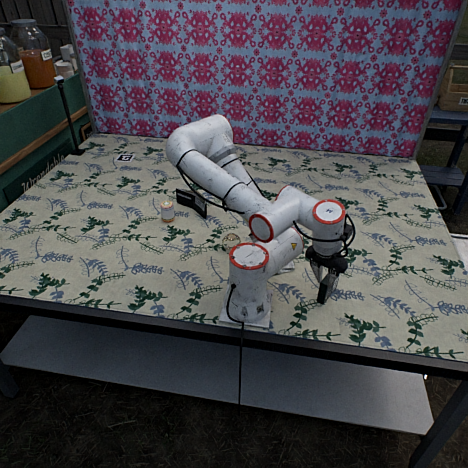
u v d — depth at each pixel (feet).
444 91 8.828
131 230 5.049
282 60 6.236
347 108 6.493
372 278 4.364
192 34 6.230
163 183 6.036
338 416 4.892
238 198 3.151
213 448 5.291
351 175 6.297
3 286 4.219
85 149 6.998
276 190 5.894
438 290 4.222
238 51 6.251
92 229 5.061
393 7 5.511
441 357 3.538
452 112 8.780
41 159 6.714
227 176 3.284
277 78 6.402
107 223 5.170
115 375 5.329
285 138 7.034
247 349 5.684
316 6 5.701
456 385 6.073
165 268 4.468
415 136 6.586
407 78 6.069
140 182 6.055
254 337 3.711
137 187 5.932
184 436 5.416
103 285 4.241
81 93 7.612
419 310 3.989
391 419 4.867
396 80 6.104
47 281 4.285
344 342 3.662
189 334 3.826
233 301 3.763
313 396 5.104
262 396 5.099
